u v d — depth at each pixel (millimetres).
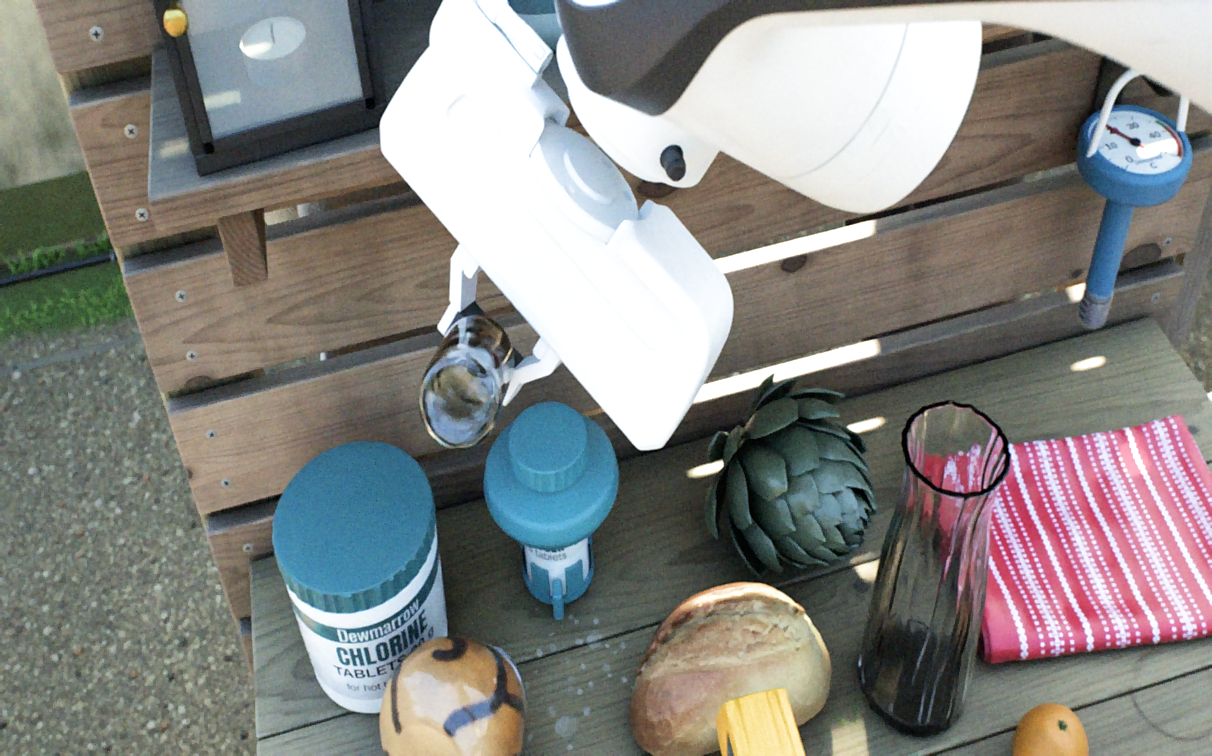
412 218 871
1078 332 1115
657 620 953
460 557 1001
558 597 934
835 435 931
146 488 2296
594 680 923
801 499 906
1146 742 863
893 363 1078
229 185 670
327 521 867
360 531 860
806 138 443
